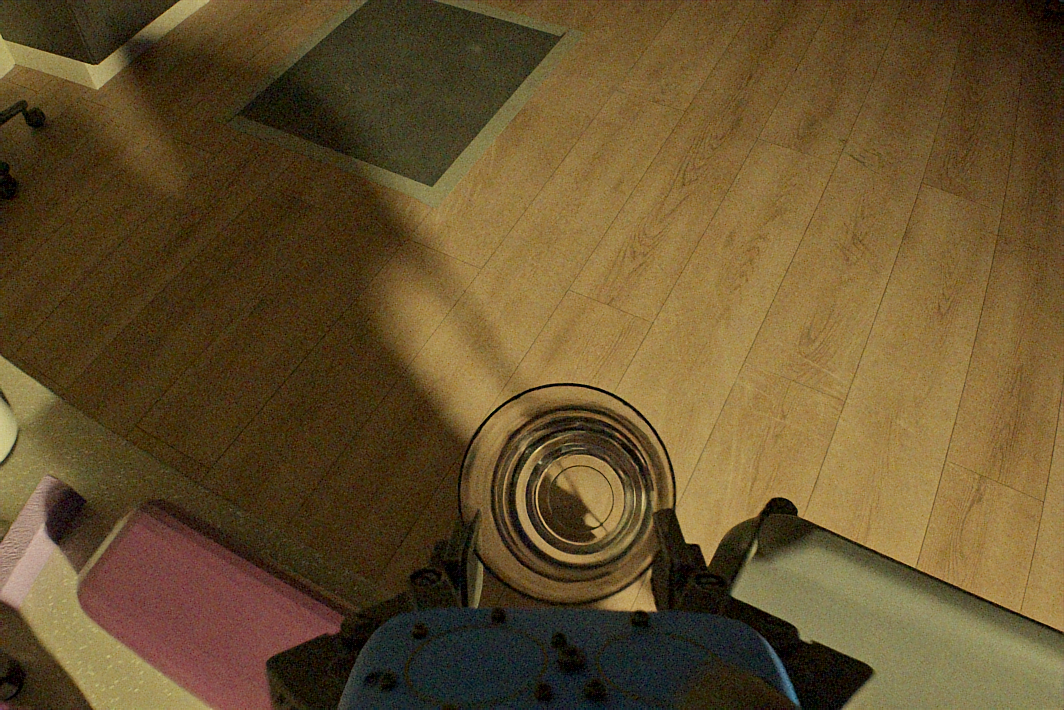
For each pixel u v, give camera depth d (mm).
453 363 1480
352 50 2077
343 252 1655
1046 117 1867
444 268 1621
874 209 1679
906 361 1450
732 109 1887
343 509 1313
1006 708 372
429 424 1403
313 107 1940
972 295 1536
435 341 1511
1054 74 1983
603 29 2098
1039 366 1433
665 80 1961
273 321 1552
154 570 426
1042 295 1532
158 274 1636
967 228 1641
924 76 1953
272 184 1784
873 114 1864
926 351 1462
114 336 1544
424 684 155
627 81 1964
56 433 543
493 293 1578
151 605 414
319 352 1504
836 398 1409
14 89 2097
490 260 1630
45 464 528
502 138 1854
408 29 2125
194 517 459
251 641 402
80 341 1540
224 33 2159
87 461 529
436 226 1692
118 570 426
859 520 1274
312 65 2044
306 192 1765
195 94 1997
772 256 1610
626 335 1505
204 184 1793
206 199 1763
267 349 1512
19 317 1584
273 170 1812
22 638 455
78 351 1525
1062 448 1331
